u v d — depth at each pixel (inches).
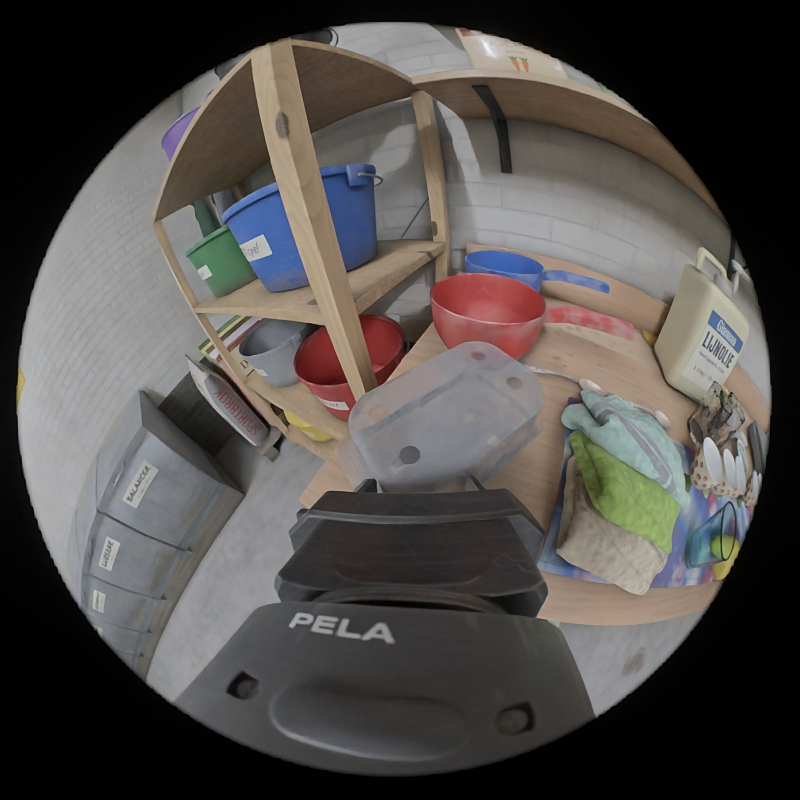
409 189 16.72
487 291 13.60
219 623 23.61
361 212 12.56
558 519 6.73
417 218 19.07
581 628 16.59
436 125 9.48
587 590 4.44
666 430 7.10
